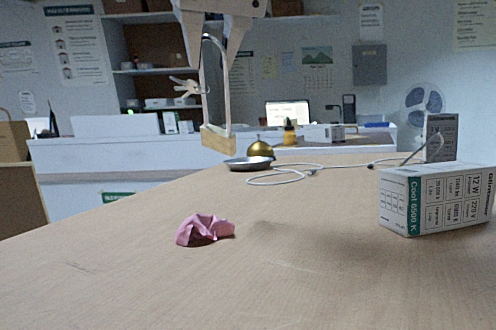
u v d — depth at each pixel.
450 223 0.457
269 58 3.943
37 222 2.413
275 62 3.951
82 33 3.972
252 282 0.341
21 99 4.222
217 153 2.180
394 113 4.042
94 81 4.117
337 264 0.373
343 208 0.584
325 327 0.266
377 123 2.099
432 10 3.721
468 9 3.700
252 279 0.347
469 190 0.455
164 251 0.428
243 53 3.940
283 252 0.411
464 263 0.364
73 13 3.916
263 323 0.274
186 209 0.616
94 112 4.222
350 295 0.310
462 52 3.821
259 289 0.327
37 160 2.255
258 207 0.610
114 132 2.176
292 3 3.570
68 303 0.315
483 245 0.409
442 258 0.378
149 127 2.156
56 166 2.260
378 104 4.023
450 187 0.442
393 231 0.466
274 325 0.271
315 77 3.974
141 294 0.326
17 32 4.006
